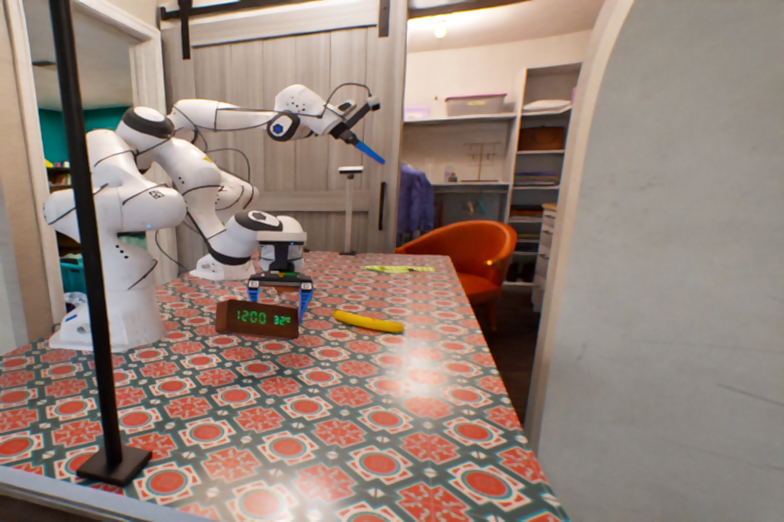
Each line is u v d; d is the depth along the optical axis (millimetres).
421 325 977
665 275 836
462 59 3637
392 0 1833
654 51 772
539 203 3714
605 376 910
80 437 579
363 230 2120
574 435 958
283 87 2078
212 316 1063
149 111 1033
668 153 793
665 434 908
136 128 1024
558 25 3196
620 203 829
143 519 494
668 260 829
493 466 505
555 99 3502
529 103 3351
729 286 818
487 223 2785
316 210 2153
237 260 1018
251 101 2143
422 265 1610
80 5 1743
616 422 926
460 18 2931
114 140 980
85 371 778
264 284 895
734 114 766
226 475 500
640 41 774
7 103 1452
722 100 766
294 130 1227
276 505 452
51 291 1661
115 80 4581
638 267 845
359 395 674
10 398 687
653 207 816
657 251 830
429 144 3875
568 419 953
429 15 1930
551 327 948
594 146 820
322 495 465
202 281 1425
